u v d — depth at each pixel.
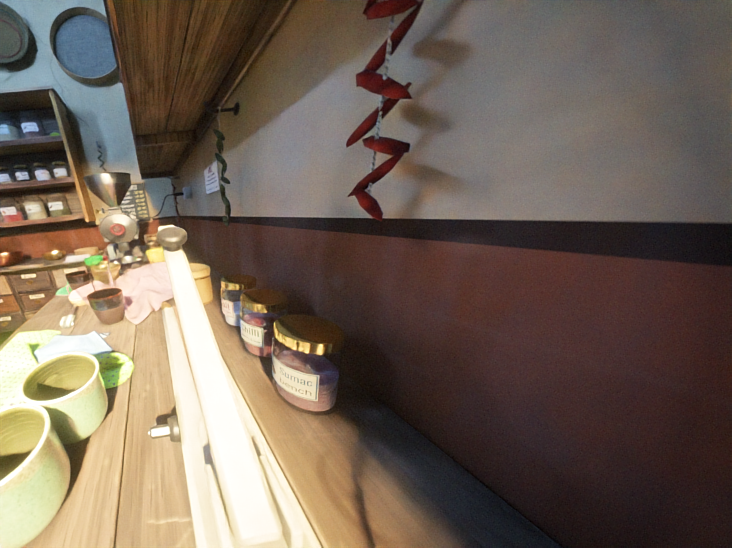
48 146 1.507
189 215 1.258
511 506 0.171
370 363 0.271
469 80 0.151
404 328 0.224
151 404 0.293
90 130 1.596
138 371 0.359
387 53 0.156
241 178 0.520
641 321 0.111
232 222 0.629
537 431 0.151
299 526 0.119
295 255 0.375
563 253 0.128
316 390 0.238
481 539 0.154
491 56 0.140
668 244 0.102
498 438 0.171
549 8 0.119
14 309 1.503
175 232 0.296
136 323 0.514
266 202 0.433
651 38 0.098
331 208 0.284
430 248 0.190
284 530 0.130
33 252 1.832
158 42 0.352
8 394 0.314
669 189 0.100
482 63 0.144
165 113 0.606
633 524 0.123
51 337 0.484
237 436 0.155
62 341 0.473
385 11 0.149
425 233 0.191
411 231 0.201
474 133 0.153
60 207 1.570
